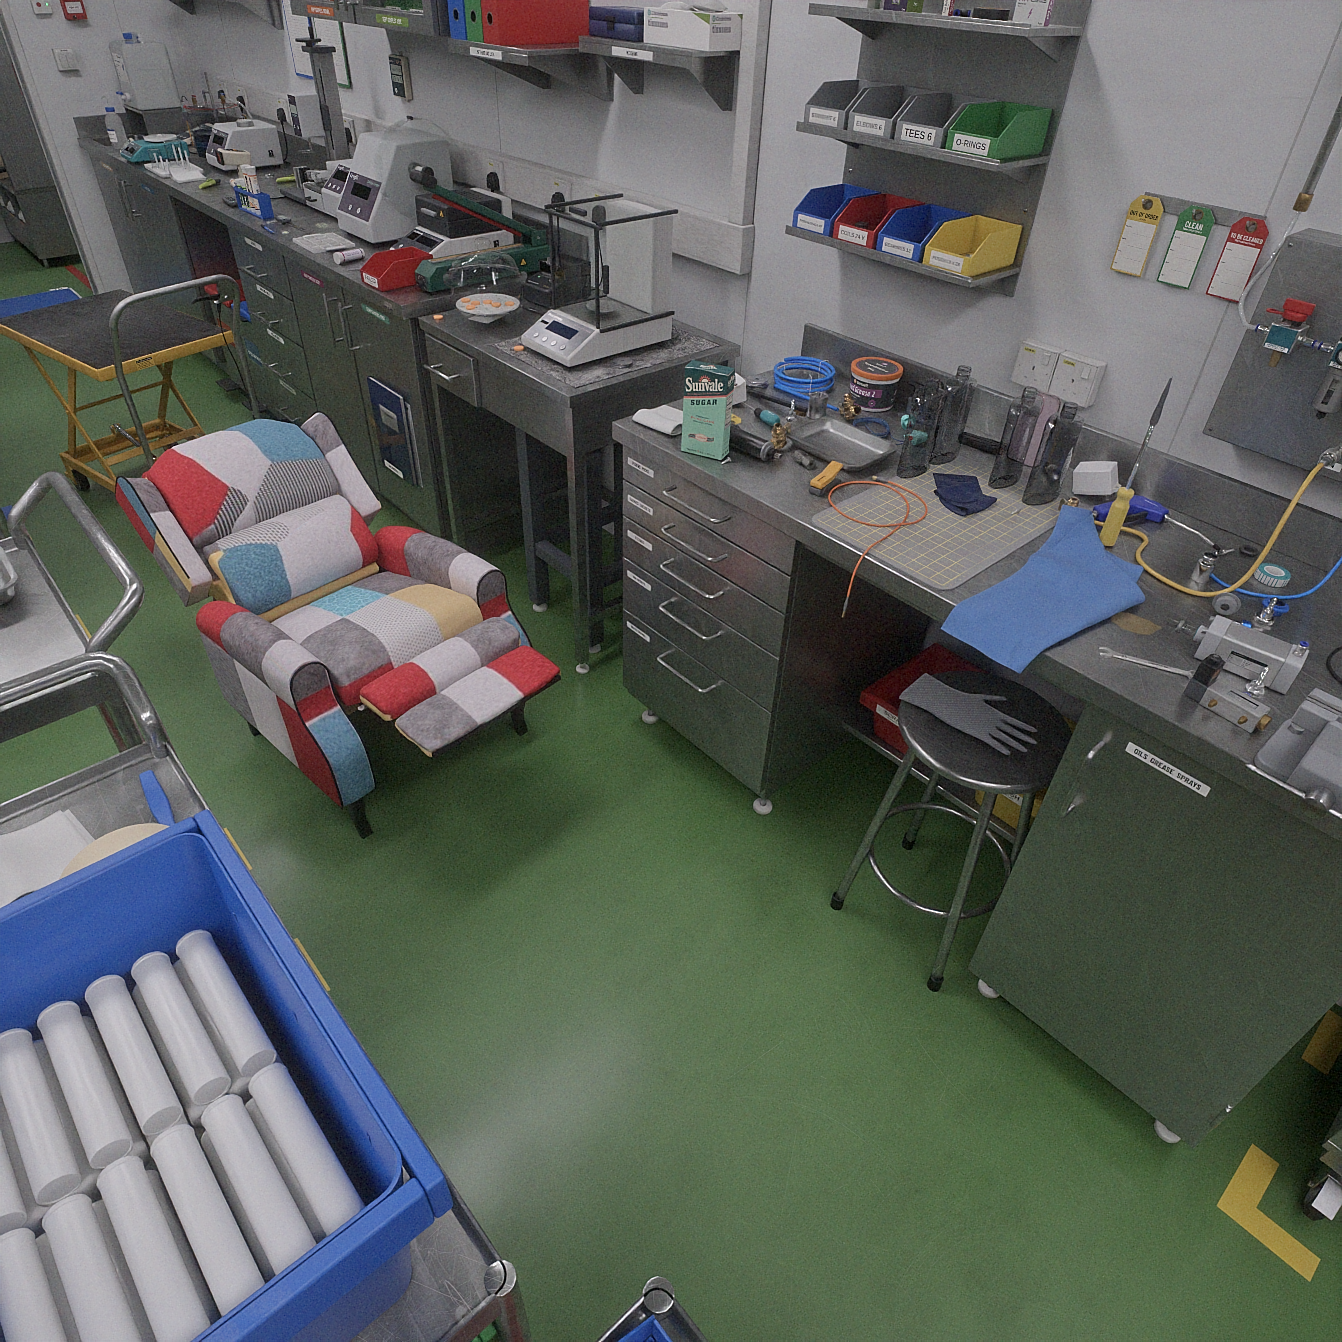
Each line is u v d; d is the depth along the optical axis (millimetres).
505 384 2273
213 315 3977
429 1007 1786
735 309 2405
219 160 3199
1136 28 1468
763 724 1960
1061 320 1764
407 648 2010
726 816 2204
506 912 1967
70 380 2926
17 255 5701
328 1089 690
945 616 1429
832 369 2070
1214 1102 1440
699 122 2236
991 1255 1473
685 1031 1765
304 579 2208
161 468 2136
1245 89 1393
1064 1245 1487
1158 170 1531
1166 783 1273
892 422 1937
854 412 1899
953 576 1463
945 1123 1641
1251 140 1415
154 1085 665
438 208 2651
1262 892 1228
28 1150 626
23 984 711
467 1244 713
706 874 2065
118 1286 571
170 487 2112
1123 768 1317
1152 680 1274
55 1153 625
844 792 2280
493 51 2260
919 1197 1540
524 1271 1434
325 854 2072
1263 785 1145
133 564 2975
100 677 1210
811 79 1956
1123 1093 1693
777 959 1898
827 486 1672
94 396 4019
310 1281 504
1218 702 1212
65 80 4176
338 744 1920
